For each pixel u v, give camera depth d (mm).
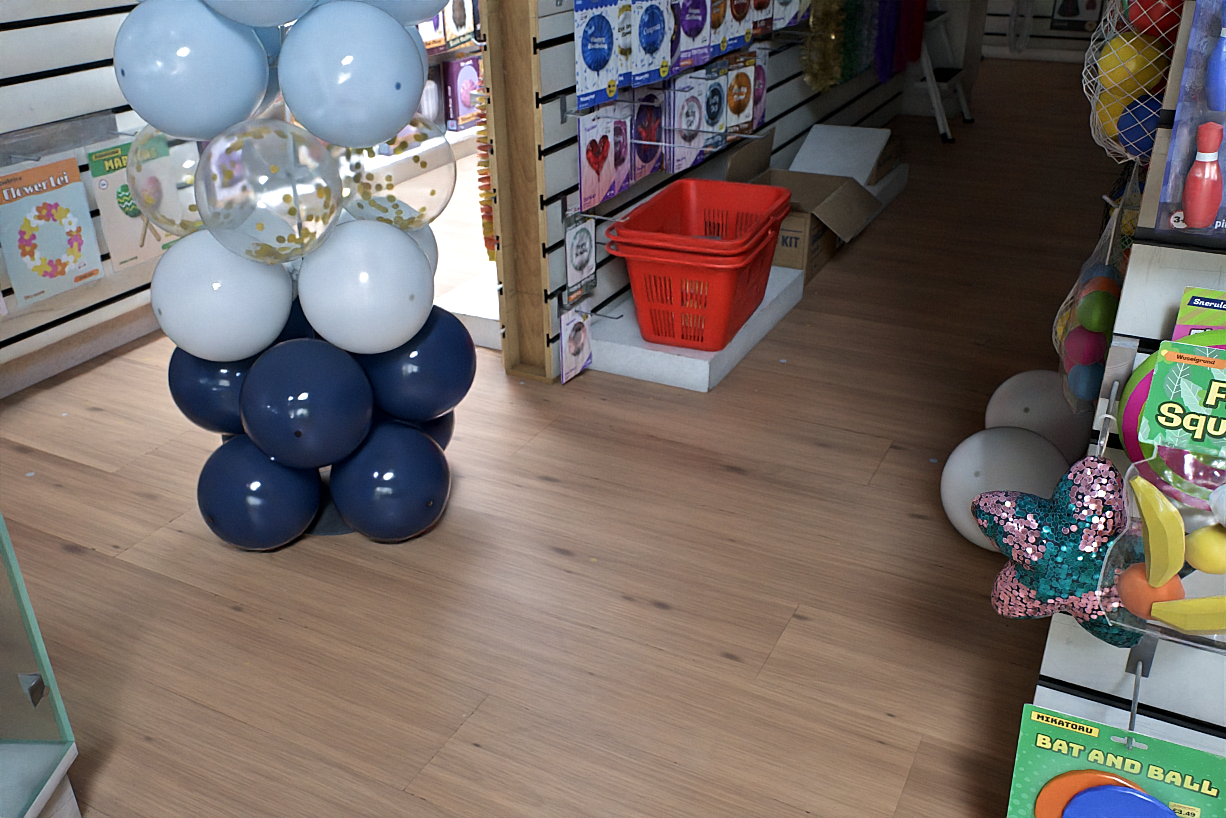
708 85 2586
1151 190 923
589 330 2357
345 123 1475
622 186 2365
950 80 4234
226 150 1553
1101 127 1110
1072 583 973
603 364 2398
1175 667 1094
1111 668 1127
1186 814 1019
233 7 1387
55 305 2324
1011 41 5796
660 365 2328
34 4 2148
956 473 1711
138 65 1426
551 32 2051
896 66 3880
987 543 1706
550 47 2059
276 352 1615
